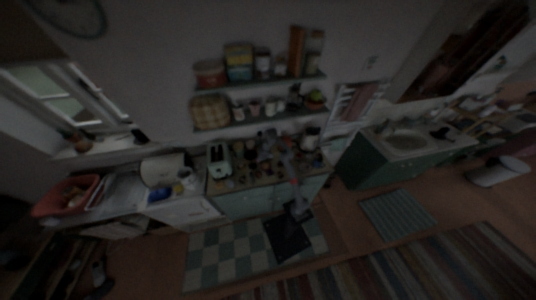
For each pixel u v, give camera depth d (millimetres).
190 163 1225
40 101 995
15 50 677
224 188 1118
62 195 1068
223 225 1748
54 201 1057
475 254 1515
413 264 1468
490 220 1731
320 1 724
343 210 1837
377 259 1499
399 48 1003
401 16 855
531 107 1910
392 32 912
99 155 1107
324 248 1571
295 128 1389
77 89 971
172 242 1642
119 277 1452
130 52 716
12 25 619
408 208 1834
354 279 1400
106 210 1075
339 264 1477
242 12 692
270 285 1382
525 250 1533
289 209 961
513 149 2039
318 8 742
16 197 1294
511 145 2049
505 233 1639
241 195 1190
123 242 1654
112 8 602
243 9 685
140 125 1020
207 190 1110
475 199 1902
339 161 2083
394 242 1599
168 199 1079
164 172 1109
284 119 1020
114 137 1200
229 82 807
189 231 1660
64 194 1095
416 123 1622
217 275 1441
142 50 720
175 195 1099
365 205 1864
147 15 636
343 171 2032
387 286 1364
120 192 1178
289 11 726
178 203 1061
